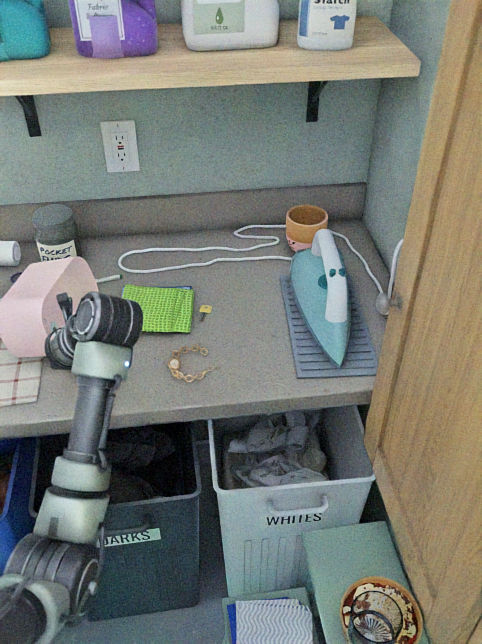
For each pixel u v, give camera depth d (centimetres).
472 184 66.8
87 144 132.4
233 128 134.2
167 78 99.9
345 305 110.7
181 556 151.5
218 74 100.5
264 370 112.9
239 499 137.3
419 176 78.6
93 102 126.9
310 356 114.9
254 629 141.0
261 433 161.8
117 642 165.2
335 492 139.6
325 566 128.3
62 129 129.7
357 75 103.5
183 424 181.2
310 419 171.1
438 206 75.7
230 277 133.7
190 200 142.1
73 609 76.6
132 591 160.1
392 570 127.7
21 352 110.1
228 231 147.1
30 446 156.0
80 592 77.6
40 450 143.6
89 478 82.9
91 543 82.5
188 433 159.2
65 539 80.8
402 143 122.6
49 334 96.1
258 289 130.6
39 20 100.9
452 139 70.4
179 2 116.9
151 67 101.1
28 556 78.3
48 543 80.2
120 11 99.5
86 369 84.0
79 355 85.0
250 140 136.5
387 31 115.1
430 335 81.4
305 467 158.1
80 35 101.3
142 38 102.4
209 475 204.5
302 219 141.6
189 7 102.0
